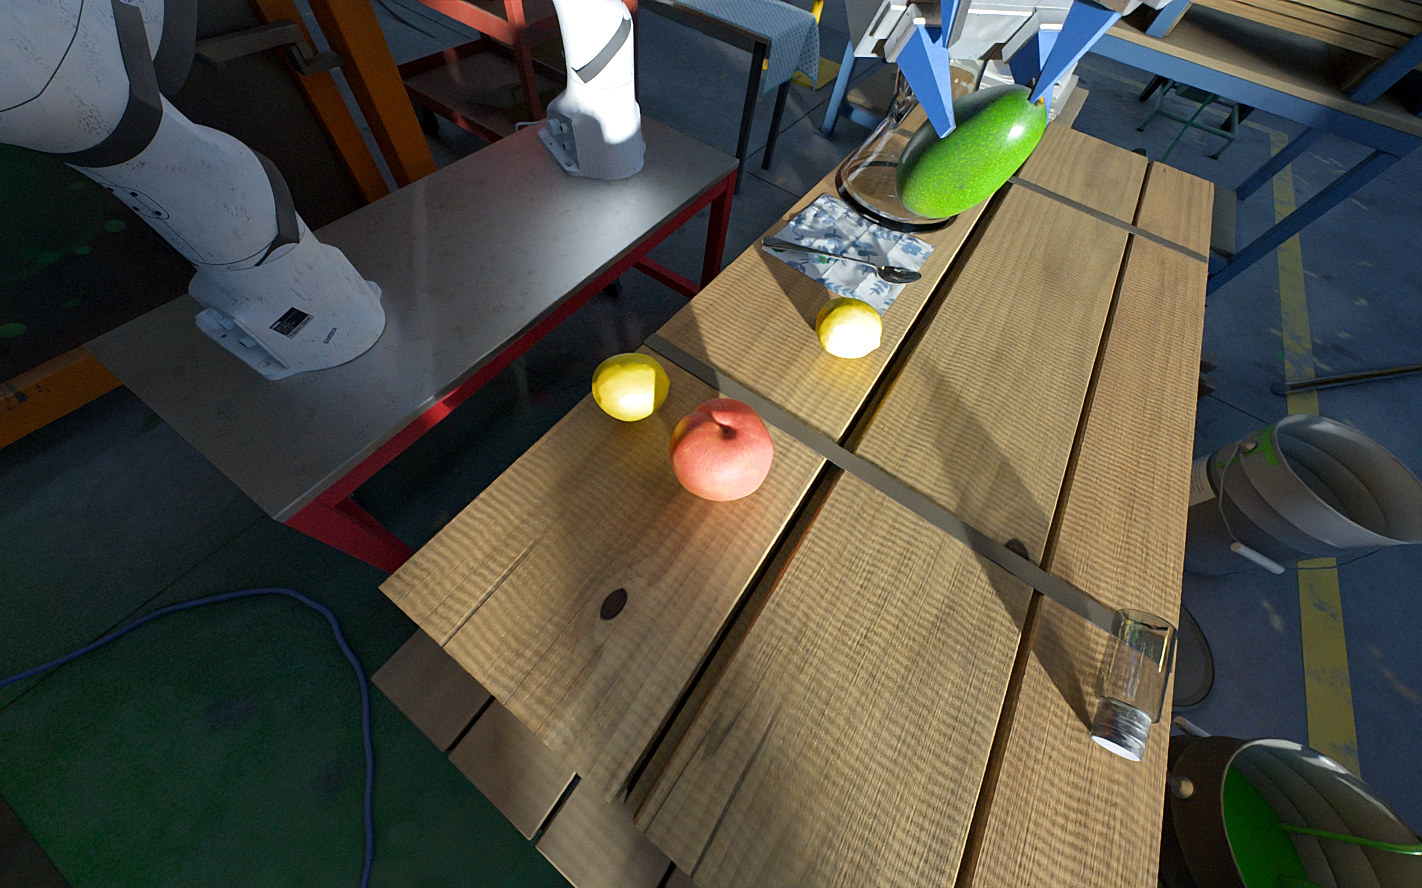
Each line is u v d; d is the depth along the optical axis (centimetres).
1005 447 44.0
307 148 98.3
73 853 71.4
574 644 31.5
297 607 92.0
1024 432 45.2
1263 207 222.3
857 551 37.0
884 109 198.1
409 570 32.9
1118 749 30.3
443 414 59.5
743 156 169.8
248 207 42.2
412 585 32.4
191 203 39.0
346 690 85.8
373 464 54.1
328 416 53.0
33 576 90.2
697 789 28.0
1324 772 66.0
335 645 89.3
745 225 172.7
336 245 67.4
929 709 31.6
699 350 46.5
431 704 58.6
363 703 84.1
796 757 29.4
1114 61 309.0
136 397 111.9
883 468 41.4
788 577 35.4
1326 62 146.5
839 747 29.9
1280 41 153.6
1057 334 53.3
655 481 38.5
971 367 49.1
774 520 37.7
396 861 74.6
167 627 88.1
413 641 62.0
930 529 38.7
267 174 44.2
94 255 81.8
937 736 30.8
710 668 34.1
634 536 35.8
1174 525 41.4
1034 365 50.2
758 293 51.8
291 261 47.4
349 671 87.4
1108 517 41.1
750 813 27.7
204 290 49.6
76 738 78.4
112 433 106.6
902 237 60.0
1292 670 105.9
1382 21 122.3
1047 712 32.3
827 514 38.5
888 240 59.3
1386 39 123.4
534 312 64.6
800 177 194.0
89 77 29.7
